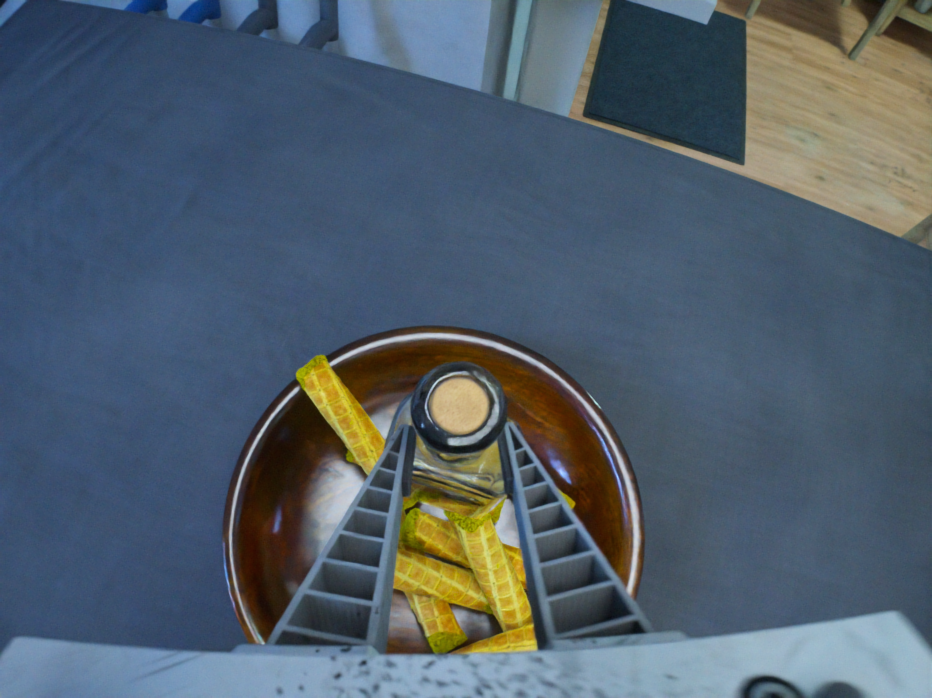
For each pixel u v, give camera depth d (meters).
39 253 0.530
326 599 0.102
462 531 0.353
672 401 0.520
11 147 0.580
